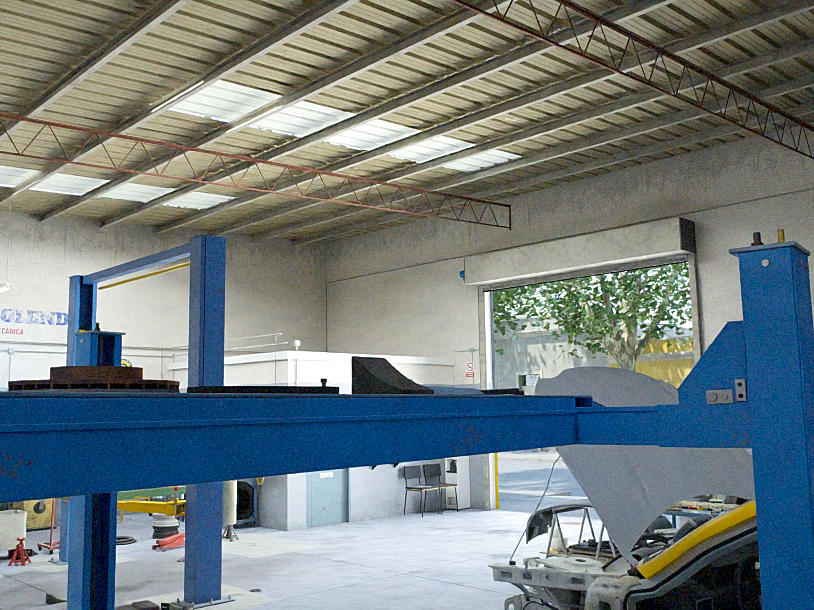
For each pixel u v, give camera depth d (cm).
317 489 1256.9
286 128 986.0
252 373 1303.2
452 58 791.1
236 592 802.6
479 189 1361.7
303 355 1253.1
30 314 1339.2
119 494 819.2
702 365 208.6
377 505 1332.2
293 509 1214.0
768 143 1110.5
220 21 683.5
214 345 790.8
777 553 191.1
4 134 902.0
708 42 748.6
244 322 1633.6
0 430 99.8
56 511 1334.6
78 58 742.0
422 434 170.4
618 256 1215.0
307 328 1744.8
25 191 1209.5
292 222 1555.3
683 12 720.3
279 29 700.9
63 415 107.1
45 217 1362.9
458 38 748.1
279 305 1699.1
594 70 837.0
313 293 1766.6
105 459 111.4
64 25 676.9
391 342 1627.9
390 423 162.2
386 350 1636.6
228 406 129.6
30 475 102.7
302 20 684.1
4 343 1305.3
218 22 690.2
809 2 687.9
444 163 1129.5
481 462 1433.5
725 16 726.9
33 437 103.5
